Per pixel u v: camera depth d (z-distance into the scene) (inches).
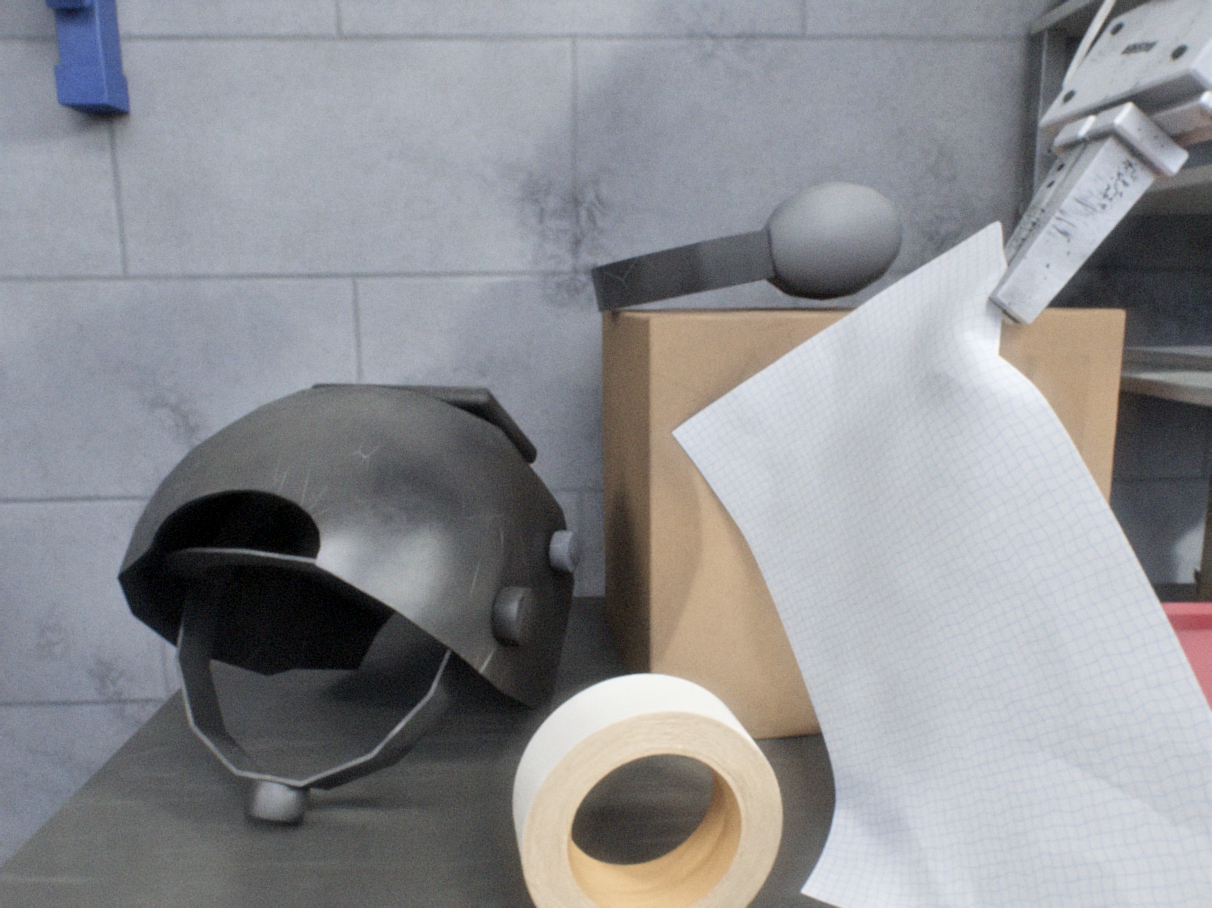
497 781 20.90
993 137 31.64
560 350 32.35
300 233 31.30
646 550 21.93
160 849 18.47
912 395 16.31
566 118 30.98
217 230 31.18
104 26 28.94
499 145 31.05
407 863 17.92
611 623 29.66
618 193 31.48
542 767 14.70
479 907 16.61
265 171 30.90
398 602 17.01
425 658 28.01
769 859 15.47
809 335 20.99
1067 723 14.29
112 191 30.82
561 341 32.29
